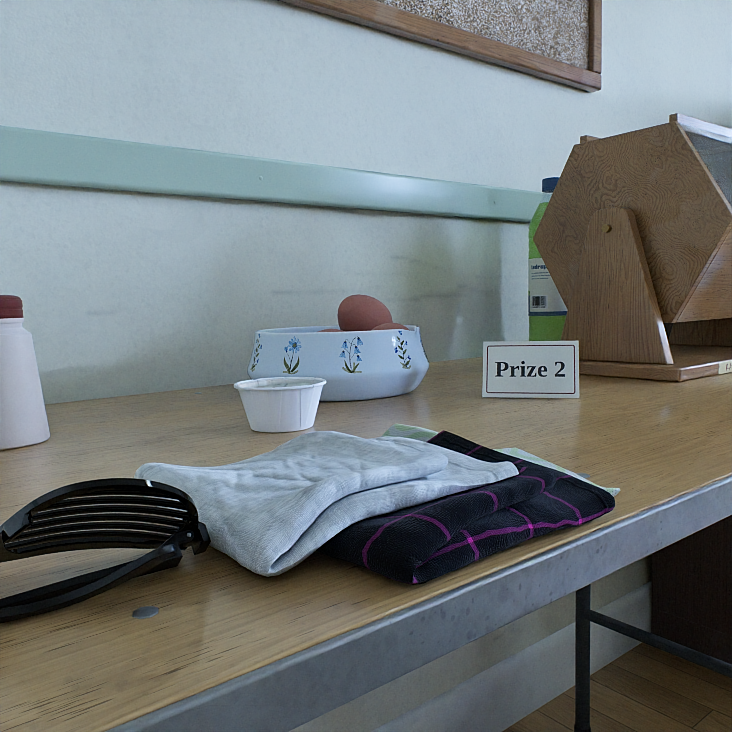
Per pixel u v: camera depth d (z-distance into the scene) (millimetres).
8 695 170
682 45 1510
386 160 1000
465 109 1097
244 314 869
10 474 400
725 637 1400
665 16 1459
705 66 1581
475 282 1136
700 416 522
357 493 259
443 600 220
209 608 216
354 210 969
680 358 820
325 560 253
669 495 321
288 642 193
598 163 823
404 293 1039
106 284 759
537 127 1213
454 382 777
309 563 251
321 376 635
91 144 723
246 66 850
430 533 234
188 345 824
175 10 789
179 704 165
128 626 205
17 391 476
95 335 755
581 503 286
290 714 184
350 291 974
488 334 1165
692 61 1542
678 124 747
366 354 643
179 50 795
